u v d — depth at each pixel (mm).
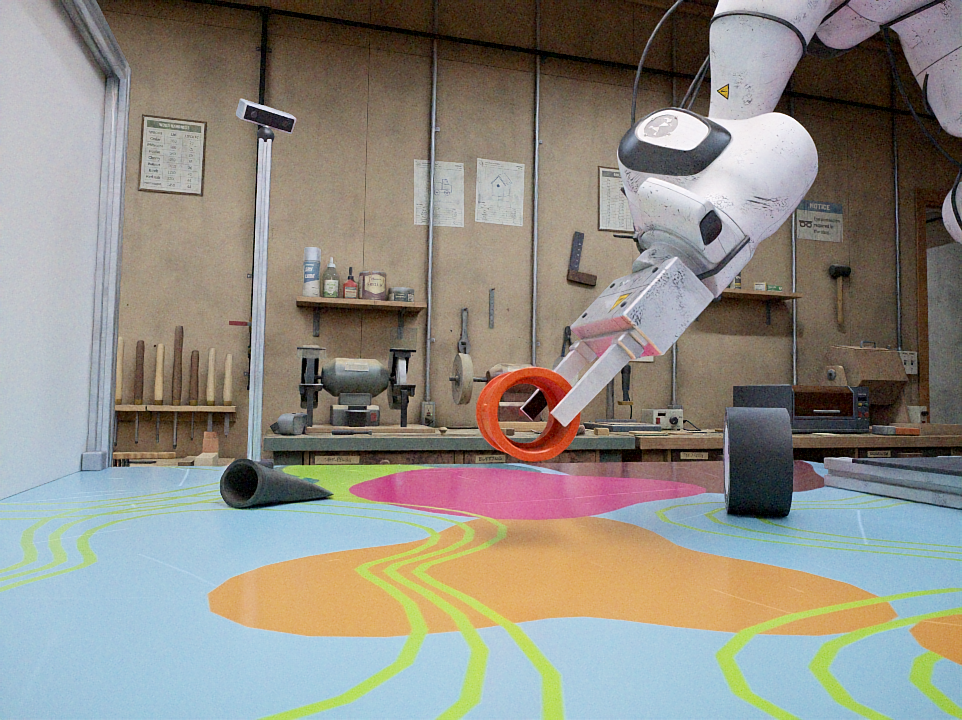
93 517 657
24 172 781
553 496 853
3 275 735
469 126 3016
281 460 2189
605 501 819
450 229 2970
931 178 3710
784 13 719
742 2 733
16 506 708
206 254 2699
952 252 4579
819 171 3510
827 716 268
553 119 3125
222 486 740
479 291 2992
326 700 276
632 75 3245
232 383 2702
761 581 468
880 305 3574
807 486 989
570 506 777
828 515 741
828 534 636
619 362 562
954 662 325
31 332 819
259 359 1106
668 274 562
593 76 3190
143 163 2649
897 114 3668
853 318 3523
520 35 3102
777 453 698
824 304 3478
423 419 2848
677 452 2544
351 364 2562
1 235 727
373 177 2891
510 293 3029
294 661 316
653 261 610
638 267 635
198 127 2709
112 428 1082
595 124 3181
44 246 851
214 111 2732
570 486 950
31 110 794
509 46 3041
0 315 731
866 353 3161
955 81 816
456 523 663
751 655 332
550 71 3133
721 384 3294
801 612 401
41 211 837
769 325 3383
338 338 2820
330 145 2849
